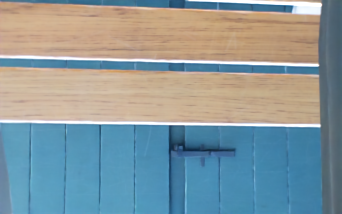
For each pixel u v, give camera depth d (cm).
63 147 236.5
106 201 235.2
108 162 236.6
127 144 237.5
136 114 77.6
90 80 76.6
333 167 9.5
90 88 76.7
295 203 237.7
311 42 80.1
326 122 10.0
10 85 75.4
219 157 238.7
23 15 75.2
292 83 80.1
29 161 235.5
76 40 76.2
